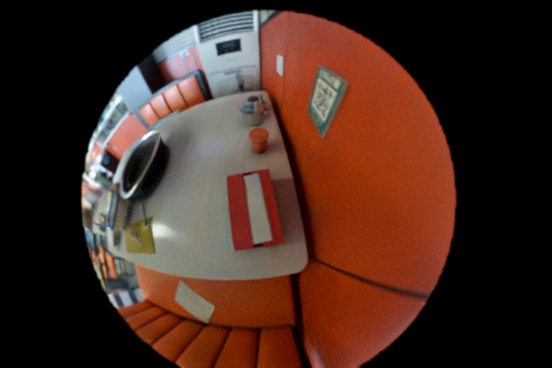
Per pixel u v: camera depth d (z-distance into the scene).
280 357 0.196
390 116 0.053
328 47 0.061
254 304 0.488
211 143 0.415
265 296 0.504
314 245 0.329
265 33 0.218
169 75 0.504
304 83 0.188
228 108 0.487
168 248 0.302
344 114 0.121
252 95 0.492
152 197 0.353
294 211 0.342
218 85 0.758
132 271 0.791
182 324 0.340
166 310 0.424
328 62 0.087
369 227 0.118
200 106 0.517
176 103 0.699
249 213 0.276
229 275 0.289
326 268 0.249
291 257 0.306
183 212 0.338
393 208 0.078
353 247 0.152
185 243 0.310
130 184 0.278
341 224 0.187
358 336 0.069
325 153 0.207
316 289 0.312
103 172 0.693
